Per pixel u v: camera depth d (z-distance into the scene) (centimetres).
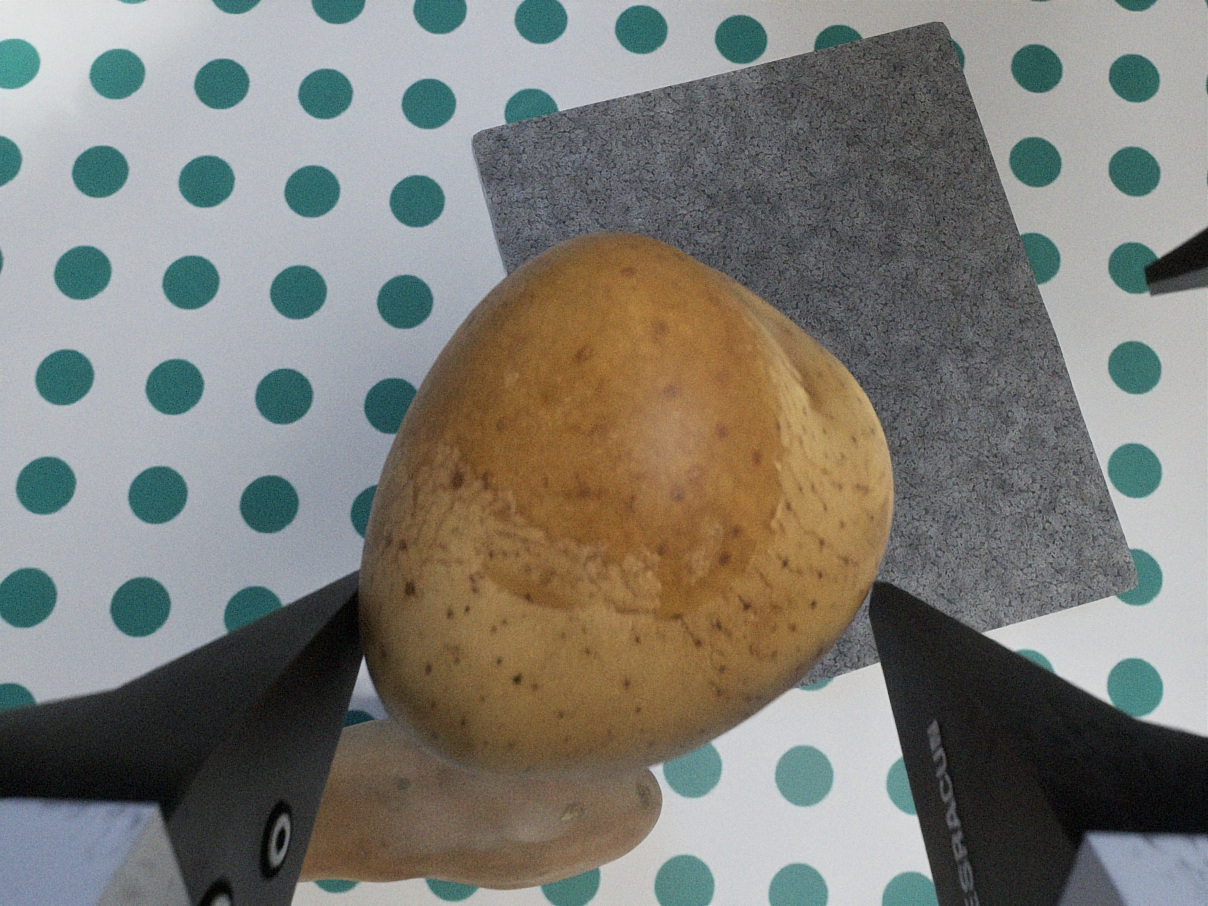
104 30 35.9
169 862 7.4
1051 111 37.0
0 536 33.0
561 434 9.3
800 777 32.9
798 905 32.2
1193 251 10.3
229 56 35.9
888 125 36.2
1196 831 7.4
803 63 36.5
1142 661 33.9
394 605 10.8
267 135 35.5
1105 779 7.9
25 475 33.3
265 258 34.8
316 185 35.3
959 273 35.4
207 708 8.9
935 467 34.3
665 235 35.2
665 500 9.3
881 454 11.6
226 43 36.0
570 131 35.7
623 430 9.1
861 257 35.4
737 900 32.2
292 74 35.9
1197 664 34.0
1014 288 35.4
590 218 35.2
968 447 34.5
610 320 9.3
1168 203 36.6
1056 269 36.0
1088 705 9.3
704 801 32.6
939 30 36.9
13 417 33.6
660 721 10.7
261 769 9.2
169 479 33.5
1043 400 34.8
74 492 33.3
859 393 11.8
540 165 35.4
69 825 7.0
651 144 35.7
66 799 7.5
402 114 35.9
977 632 11.3
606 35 36.7
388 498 11.0
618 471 9.2
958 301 35.3
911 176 35.9
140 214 34.9
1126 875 6.7
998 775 8.7
